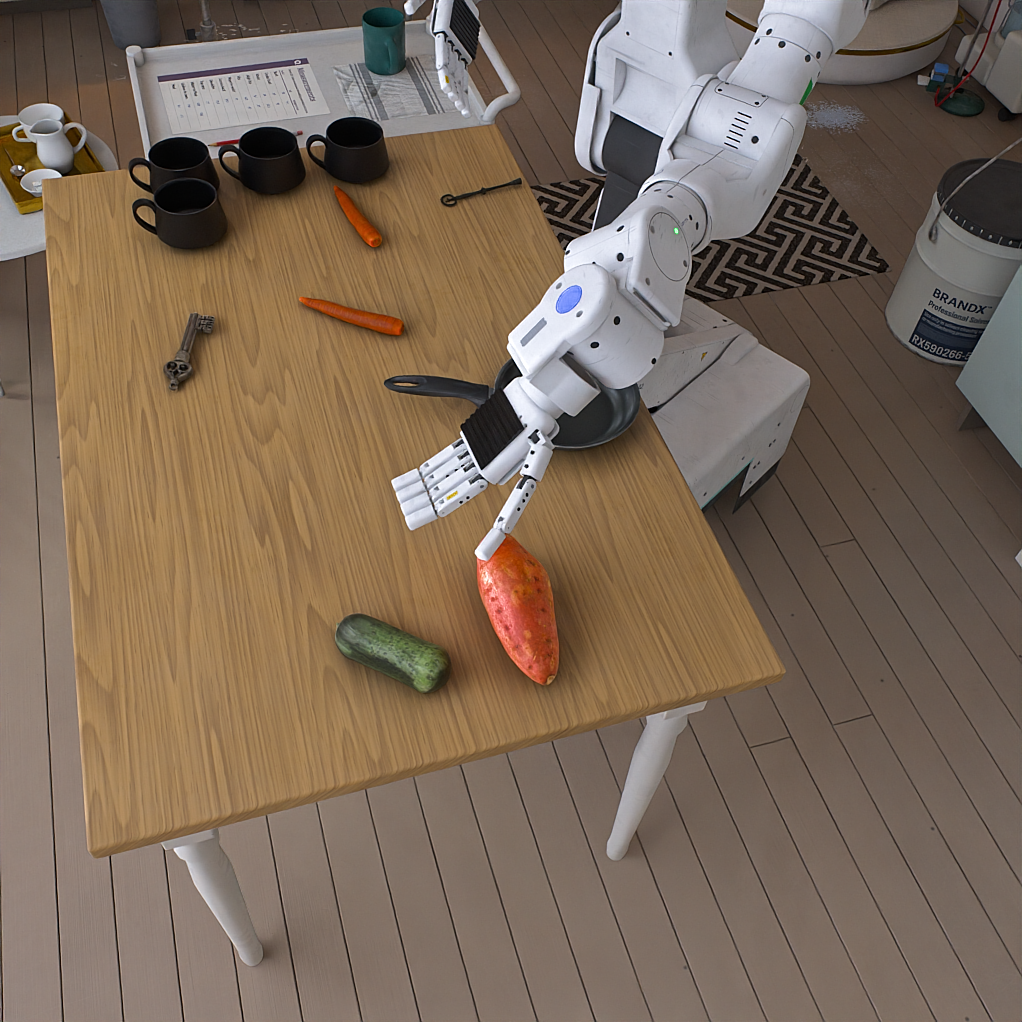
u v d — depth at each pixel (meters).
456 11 1.408
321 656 1.236
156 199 1.643
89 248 1.667
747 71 1.158
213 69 2.100
